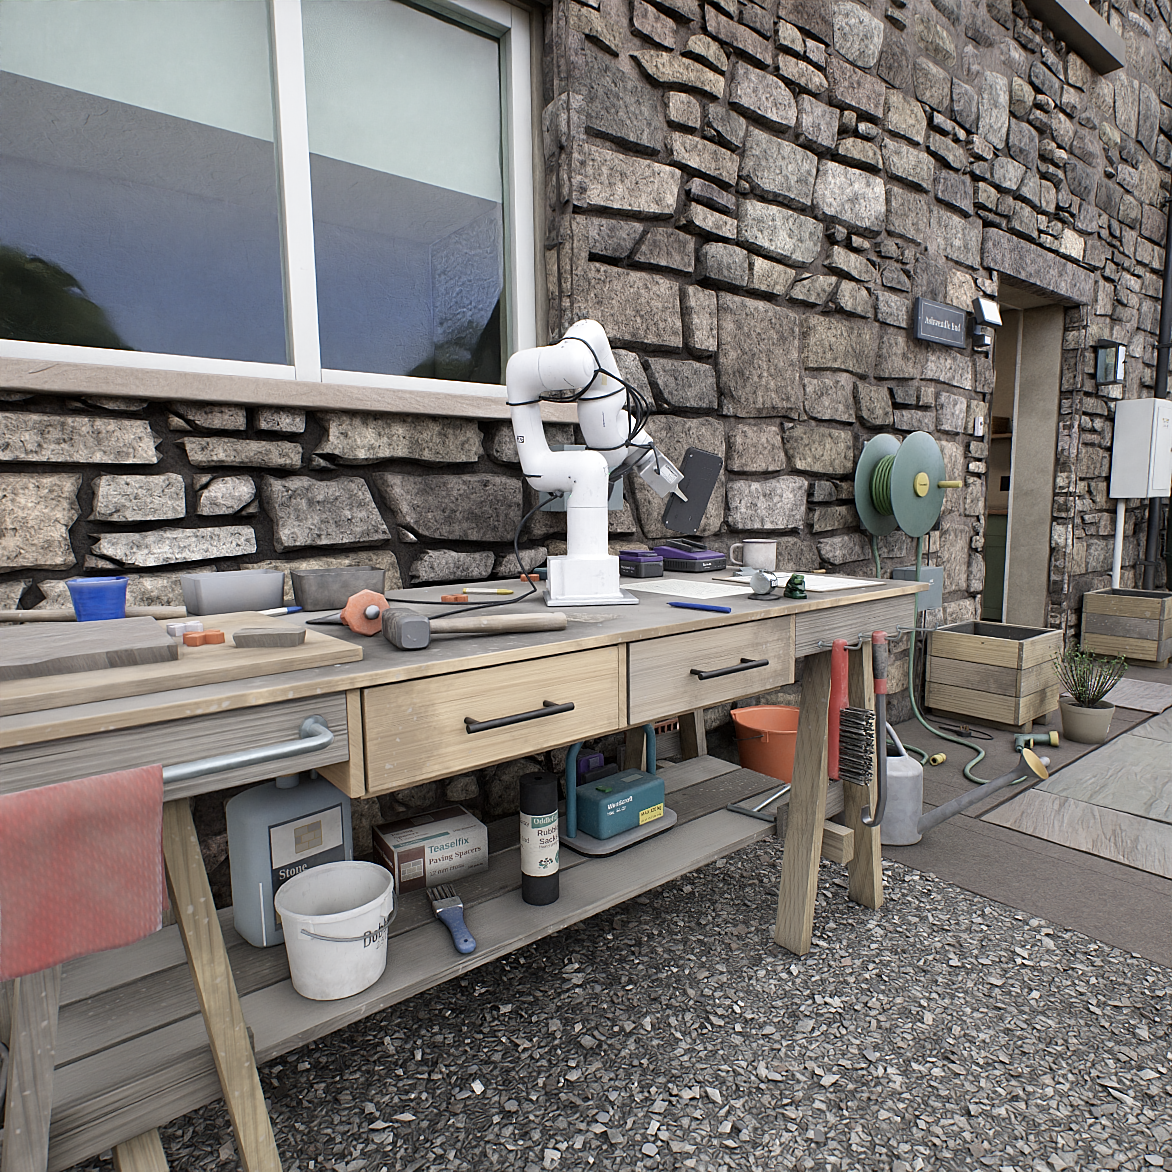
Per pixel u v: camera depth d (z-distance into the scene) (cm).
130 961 124.7
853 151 279.2
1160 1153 116.7
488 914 137.4
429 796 193.7
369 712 93.2
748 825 172.9
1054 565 445.8
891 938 173.8
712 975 161.2
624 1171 113.9
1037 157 376.0
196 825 161.2
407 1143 120.5
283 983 118.6
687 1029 145.1
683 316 237.9
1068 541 439.3
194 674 85.4
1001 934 174.5
